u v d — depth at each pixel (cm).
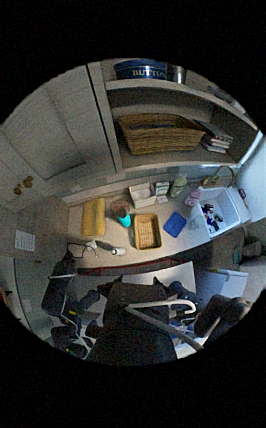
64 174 23.5
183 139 23.3
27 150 12.7
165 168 68.1
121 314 6.6
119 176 69.8
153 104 25.8
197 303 26.1
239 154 22.1
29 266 61.0
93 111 11.3
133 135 21.3
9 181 15.8
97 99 9.2
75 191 75.4
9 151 9.1
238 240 128.0
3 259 32.8
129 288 14.2
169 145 26.0
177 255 142.8
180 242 68.3
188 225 72.5
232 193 78.0
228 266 114.1
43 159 17.3
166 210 79.6
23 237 35.0
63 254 68.8
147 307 7.6
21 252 30.9
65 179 25.3
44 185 24.3
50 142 14.3
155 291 13.2
